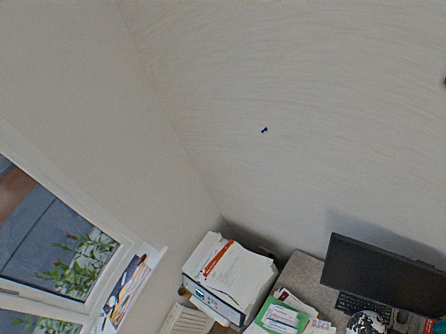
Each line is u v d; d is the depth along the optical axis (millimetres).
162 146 527
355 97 265
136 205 530
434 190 351
